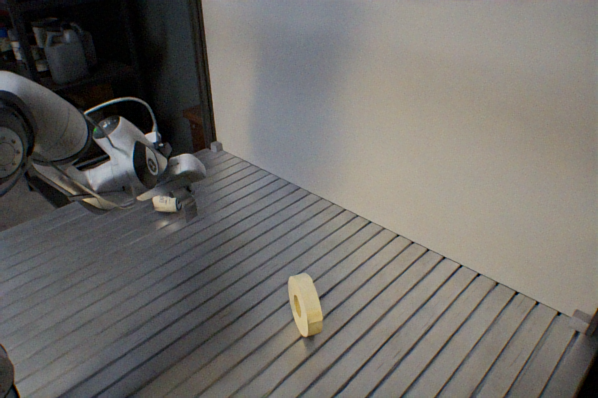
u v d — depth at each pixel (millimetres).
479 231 1258
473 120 1142
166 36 2983
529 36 978
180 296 1251
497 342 1106
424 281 1289
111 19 3064
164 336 1135
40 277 1323
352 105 1394
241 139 1875
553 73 974
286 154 1710
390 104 1296
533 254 1173
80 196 933
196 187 1740
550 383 1023
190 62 2912
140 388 1019
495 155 1138
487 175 1175
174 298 1245
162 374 1043
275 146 1737
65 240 1471
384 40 1227
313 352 1094
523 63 1007
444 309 1199
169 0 2801
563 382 1011
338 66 1372
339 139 1489
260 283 1303
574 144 1001
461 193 1250
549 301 1194
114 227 1527
